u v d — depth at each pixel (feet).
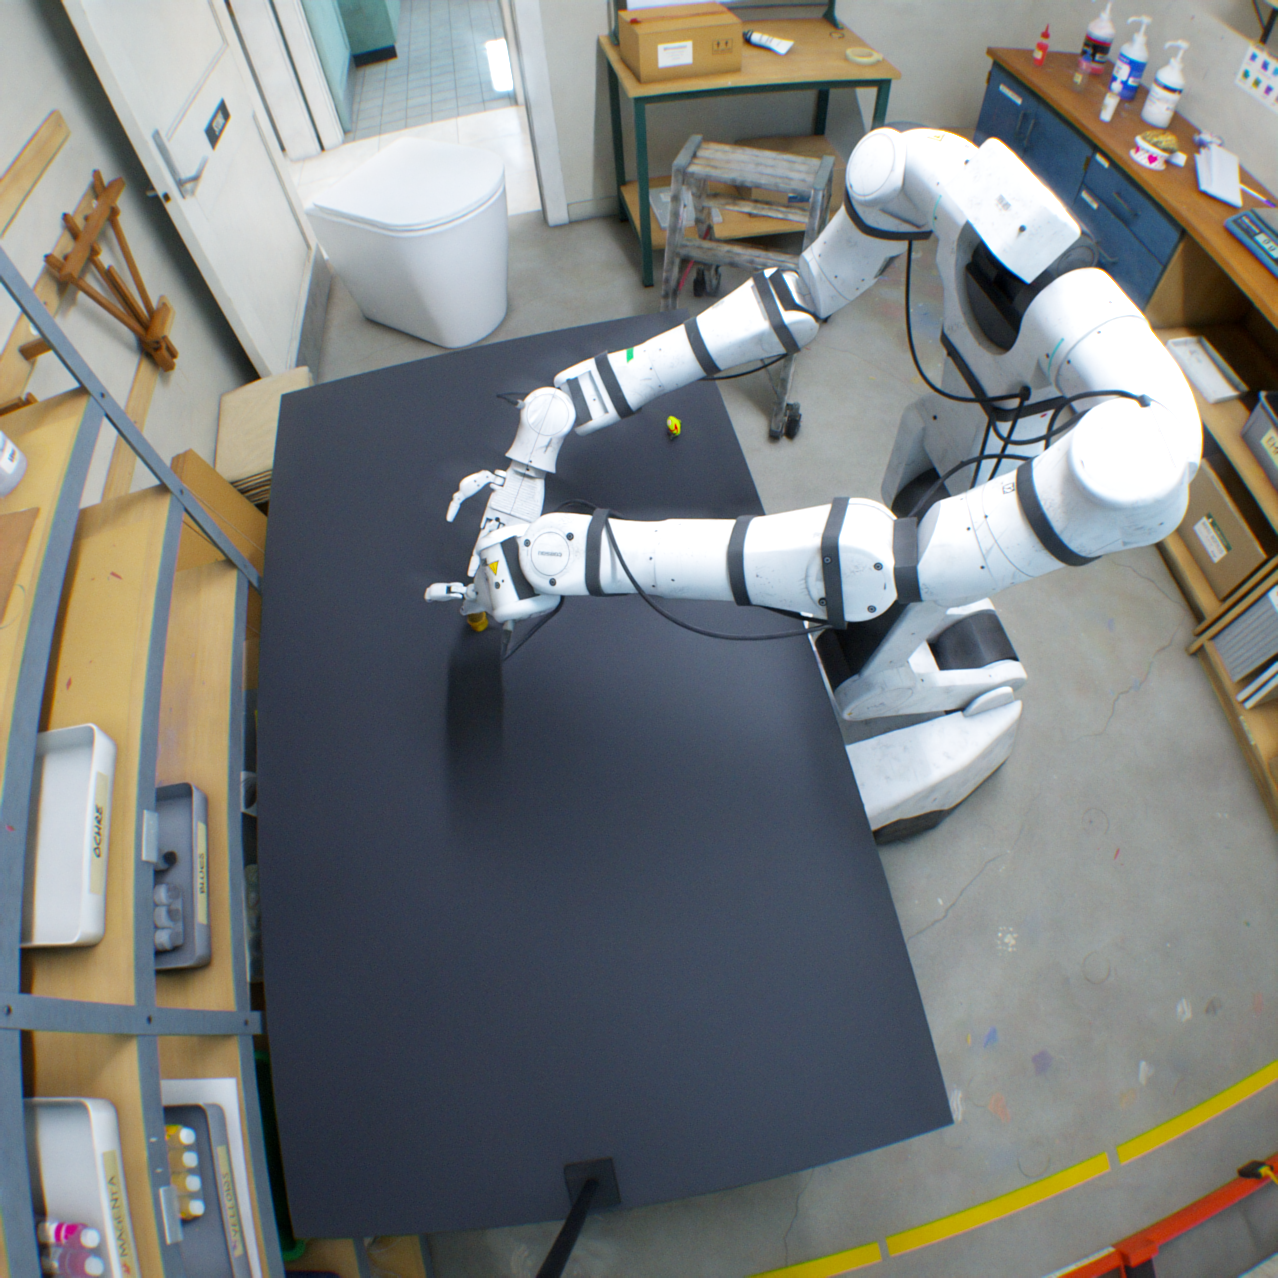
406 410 4.588
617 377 3.392
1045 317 1.872
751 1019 2.872
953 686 4.527
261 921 3.135
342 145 11.820
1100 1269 3.599
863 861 3.158
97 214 4.389
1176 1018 4.826
